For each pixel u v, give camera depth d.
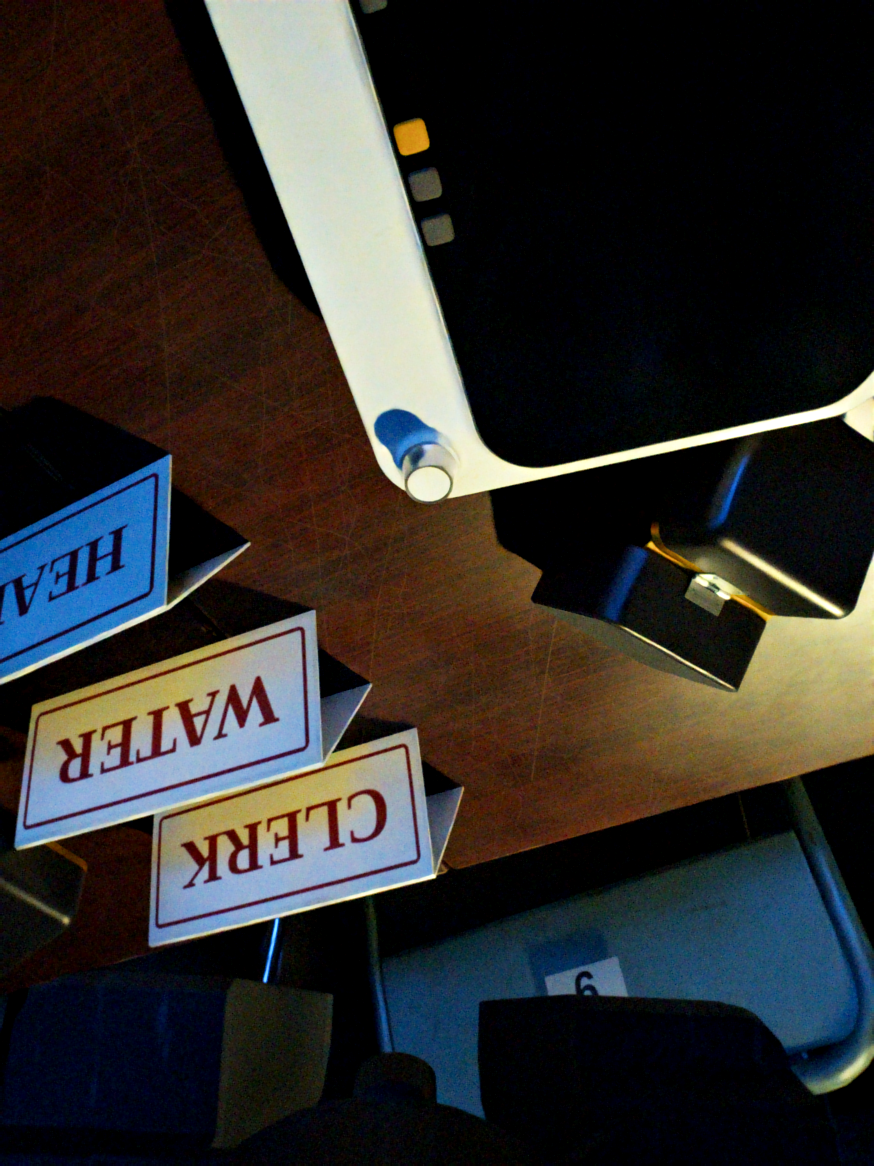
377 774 0.511
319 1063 0.176
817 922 0.679
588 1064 0.122
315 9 0.249
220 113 0.327
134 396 0.399
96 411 0.405
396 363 0.311
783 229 0.276
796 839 0.710
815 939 0.676
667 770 0.524
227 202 0.346
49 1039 0.124
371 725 0.517
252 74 0.259
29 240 0.360
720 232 0.277
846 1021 0.646
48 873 0.489
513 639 0.470
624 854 1.276
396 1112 0.099
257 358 0.384
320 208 0.281
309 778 0.531
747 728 0.499
